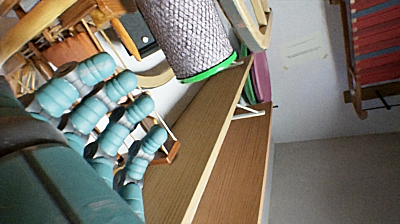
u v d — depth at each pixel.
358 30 0.947
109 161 0.103
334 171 1.410
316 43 1.322
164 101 0.631
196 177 0.370
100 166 0.096
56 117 0.083
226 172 0.749
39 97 0.077
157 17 0.150
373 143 1.447
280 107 1.720
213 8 0.159
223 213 0.597
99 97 0.104
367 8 0.875
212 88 0.776
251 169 0.704
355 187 1.241
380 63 1.011
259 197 0.589
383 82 1.290
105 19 0.167
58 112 0.083
